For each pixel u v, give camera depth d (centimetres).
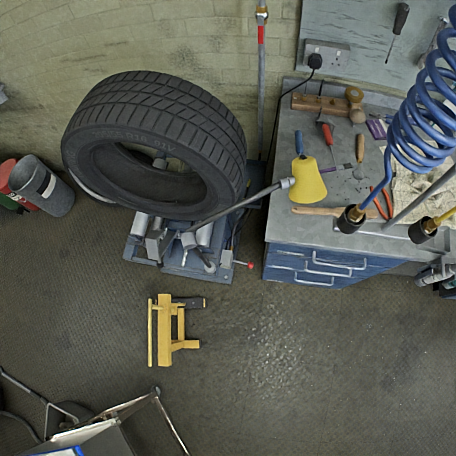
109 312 154.8
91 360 143.1
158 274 162.4
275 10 65.0
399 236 39.7
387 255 68.1
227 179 69.1
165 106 55.7
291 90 87.7
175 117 56.6
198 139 58.8
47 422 109.9
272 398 129.6
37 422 124.7
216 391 133.4
